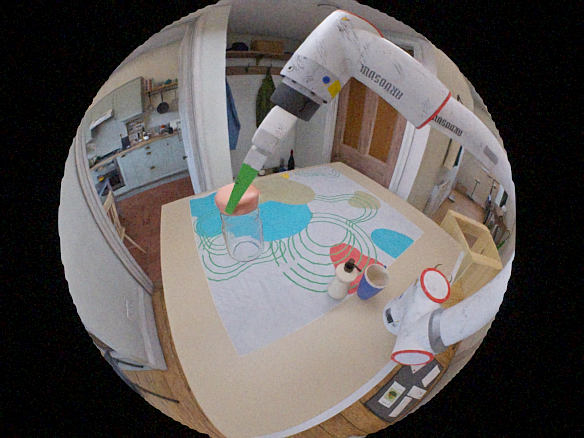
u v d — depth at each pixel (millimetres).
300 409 282
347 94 1327
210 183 1096
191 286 565
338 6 404
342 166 1437
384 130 1195
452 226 1017
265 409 279
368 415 586
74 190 439
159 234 1891
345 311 524
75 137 291
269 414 267
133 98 1752
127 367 625
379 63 122
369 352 408
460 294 1075
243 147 1891
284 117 193
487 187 2629
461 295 1063
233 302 537
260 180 1174
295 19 759
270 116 188
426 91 111
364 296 531
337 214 920
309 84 167
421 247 743
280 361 400
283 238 775
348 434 443
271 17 716
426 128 842
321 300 557
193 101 765
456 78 726
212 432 404
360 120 1351
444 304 1040
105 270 695
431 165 1175
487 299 137
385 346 415
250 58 1286
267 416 260
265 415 263
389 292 569
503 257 884
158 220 2091
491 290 136
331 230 824
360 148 1467
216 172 1098
